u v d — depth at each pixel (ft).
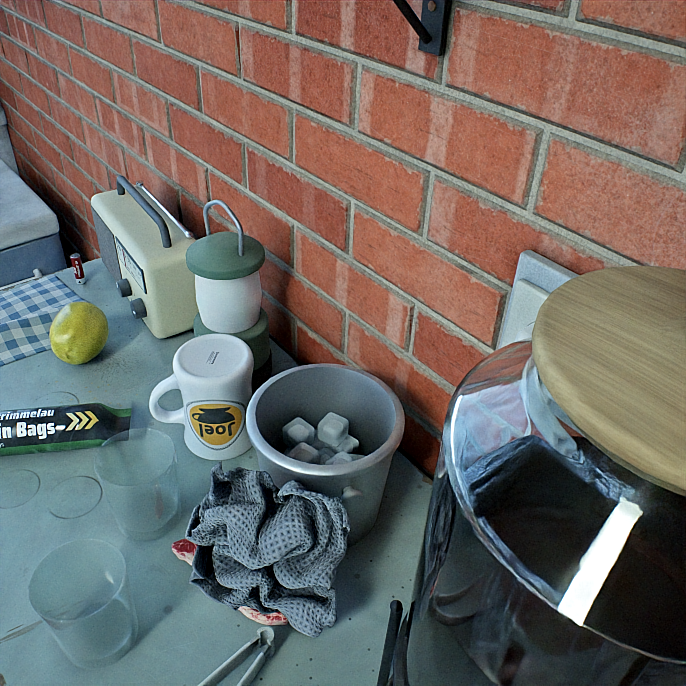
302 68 2.121
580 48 1.344
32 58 4.536
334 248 2.386
